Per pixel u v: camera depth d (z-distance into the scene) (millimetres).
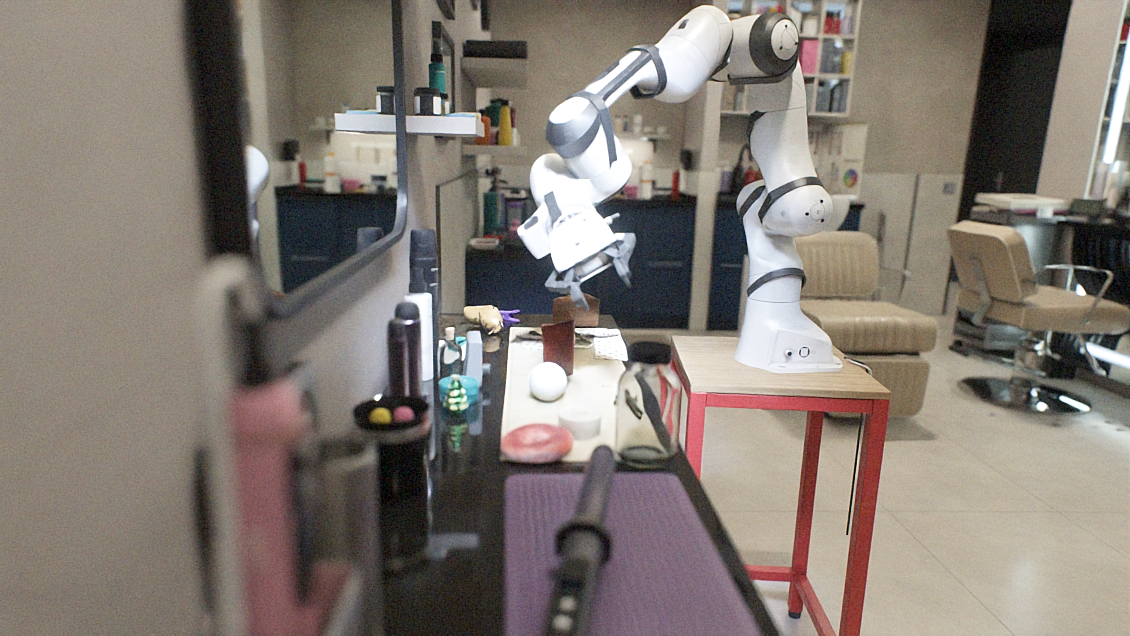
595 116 1127
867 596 1975
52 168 366
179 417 501
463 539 718
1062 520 2429
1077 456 2959
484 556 689
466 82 2906
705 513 782
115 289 422
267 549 328
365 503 454
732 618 602
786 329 1467
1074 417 3410
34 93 353
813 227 1365
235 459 311
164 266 478
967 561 2163
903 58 5119
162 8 475
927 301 5539
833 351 1630
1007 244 3280
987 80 7188
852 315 3155
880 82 5148
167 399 484
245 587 335
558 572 602
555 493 813
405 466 788
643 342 901
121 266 428
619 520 755
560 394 1105
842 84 4890
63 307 375
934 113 5220
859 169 4889
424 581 647
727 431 3120
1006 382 3776
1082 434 3200
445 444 947
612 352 1383
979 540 2284
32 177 352
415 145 1562
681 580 653
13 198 339
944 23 5079
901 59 5120
